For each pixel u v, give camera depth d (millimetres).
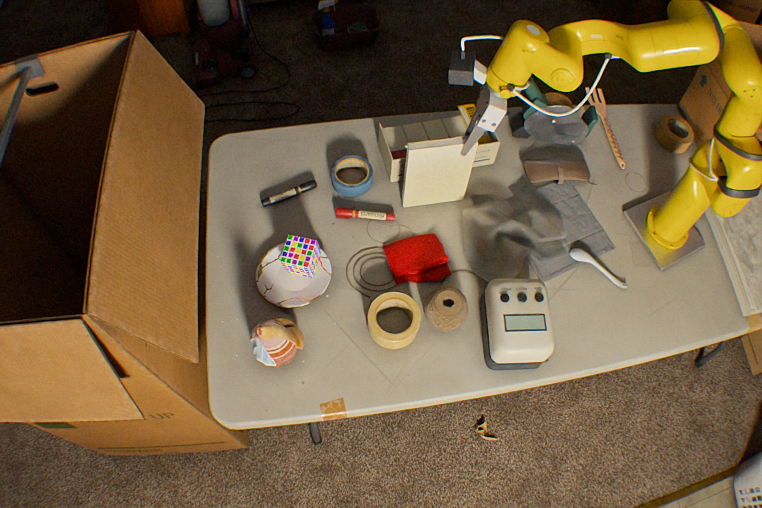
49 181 1273
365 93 2467
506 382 1068
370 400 1045
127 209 804
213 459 1663
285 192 1257
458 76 937
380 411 1053
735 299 1169
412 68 2562
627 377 1833
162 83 1003
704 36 718
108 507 1547
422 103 2451
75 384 753
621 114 1455
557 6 2912
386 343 1075
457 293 1086
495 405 1778
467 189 1299
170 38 2669
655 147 1400
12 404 774
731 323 1137
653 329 1129
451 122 1322
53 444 1631
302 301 1114
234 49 2397
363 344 1102
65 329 666
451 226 1246
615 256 1220
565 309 1151
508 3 2884
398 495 1626
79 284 1648
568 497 1618
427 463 1679
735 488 1577
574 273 1195
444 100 2459
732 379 1815
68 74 992
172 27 2570
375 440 1713
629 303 1160
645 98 2557
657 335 1122
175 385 1024
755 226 1241
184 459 1652
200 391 1209
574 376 1087
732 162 877
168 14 2491
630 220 1259
